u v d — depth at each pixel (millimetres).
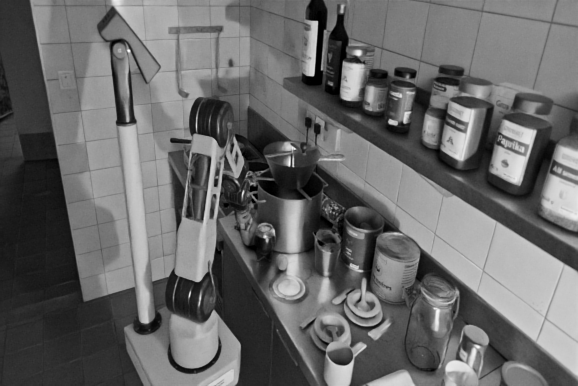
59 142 2292
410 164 1035
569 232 747
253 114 2709
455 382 1118
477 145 931
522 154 820
